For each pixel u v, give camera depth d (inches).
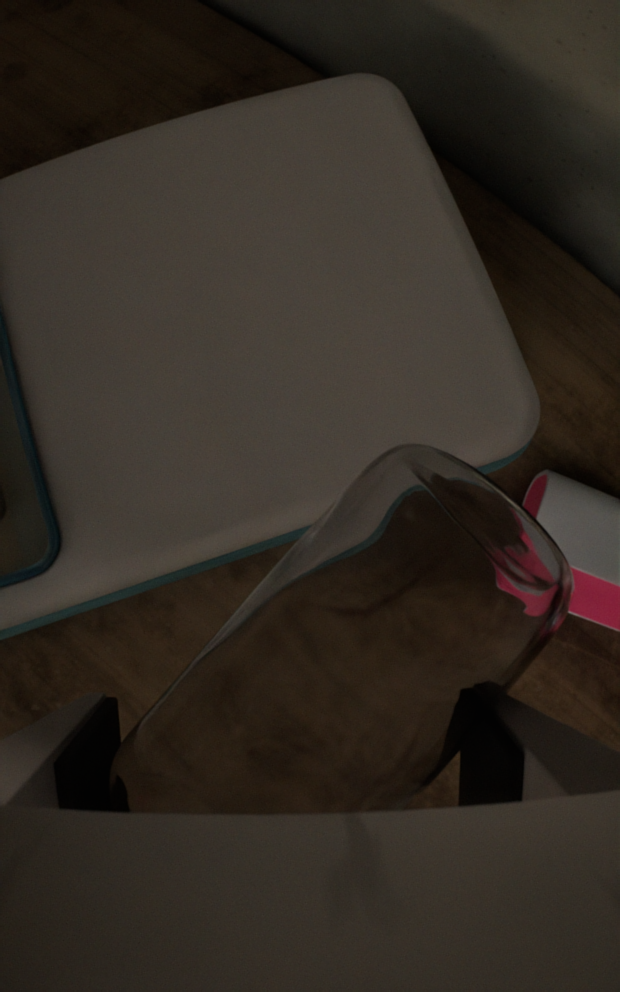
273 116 7.49
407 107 7.67
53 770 3.78
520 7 7.22
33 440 6.99
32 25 10.36
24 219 7.19
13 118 10.13
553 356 10.17
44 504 6.80
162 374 7.09
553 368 10.15
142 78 10.32
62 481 6.92
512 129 9.25
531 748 3.81
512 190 10.42
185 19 10.50
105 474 6.95
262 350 7.17
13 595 6.77
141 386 7.07
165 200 7.30
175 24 10.48
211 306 7.20
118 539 6.89
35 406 6.98
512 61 8.11
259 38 10.52
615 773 3.36
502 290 10.24
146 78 10.33
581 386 10.15
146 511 6.94
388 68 9.77
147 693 9.33
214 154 7.39
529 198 10.30
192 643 9.44
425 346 7.28
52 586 6.81
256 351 7.17
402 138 7.54
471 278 7.39
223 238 7.28
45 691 9.25
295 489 7.04
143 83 10.31
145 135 7.38
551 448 10.02
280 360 7.17
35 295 7.11
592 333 10.25
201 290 7.21
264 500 7.01
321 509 7.11
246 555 7.63
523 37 7.62
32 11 10.40
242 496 7.01
